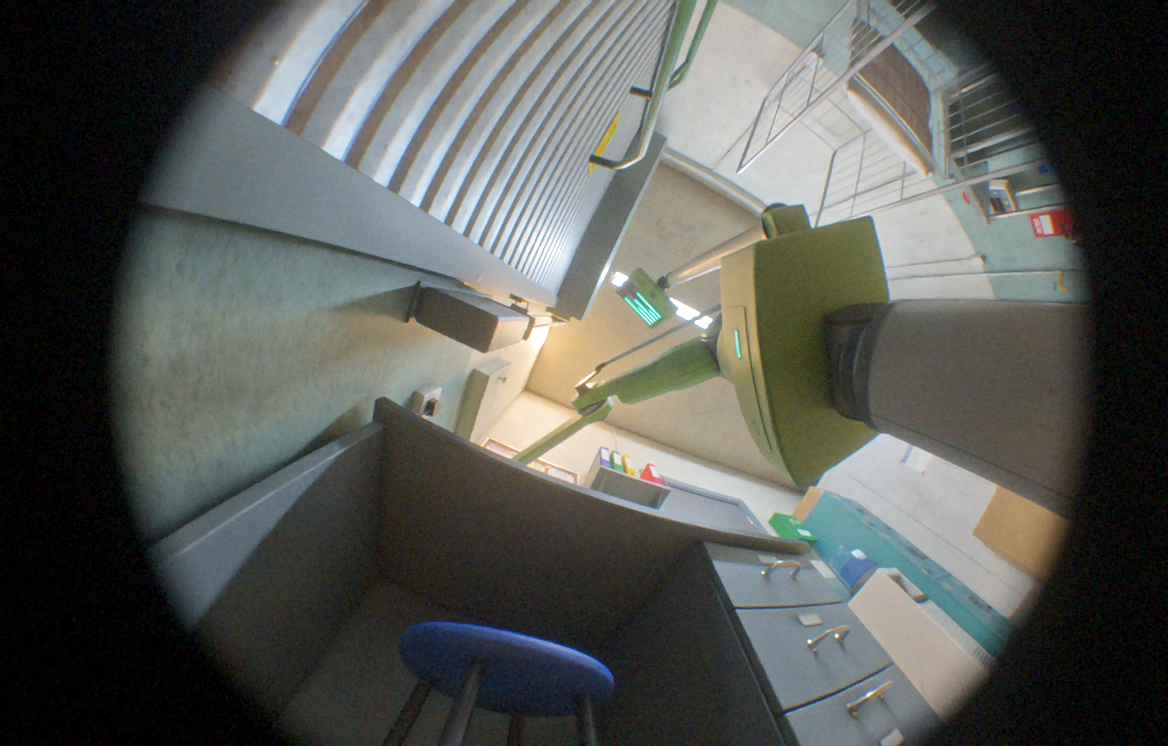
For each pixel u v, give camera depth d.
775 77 0.906
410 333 0.484
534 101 0.405
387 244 0.257
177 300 0.070
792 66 0.754
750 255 0.287
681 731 0.215
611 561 0.489
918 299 1.787
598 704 0.212
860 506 1.709
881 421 0.198
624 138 1.380
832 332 0.270
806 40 0.604
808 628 0.281
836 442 0.328
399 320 0.432
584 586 0.502
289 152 0.096
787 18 0.547
